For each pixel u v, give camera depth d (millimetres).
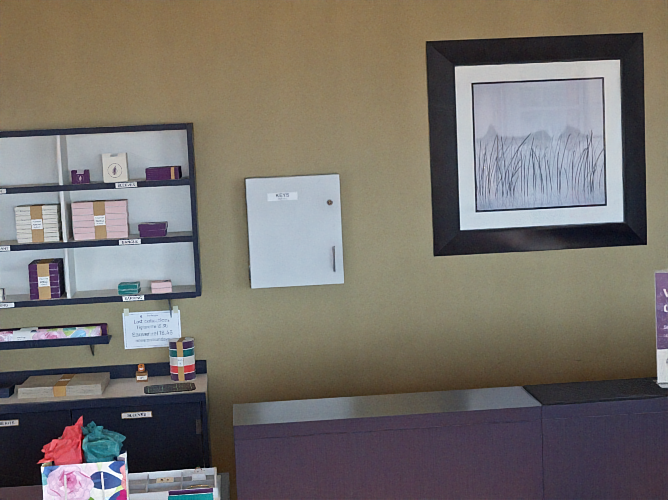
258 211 4544
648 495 3235
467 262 4731
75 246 4397
